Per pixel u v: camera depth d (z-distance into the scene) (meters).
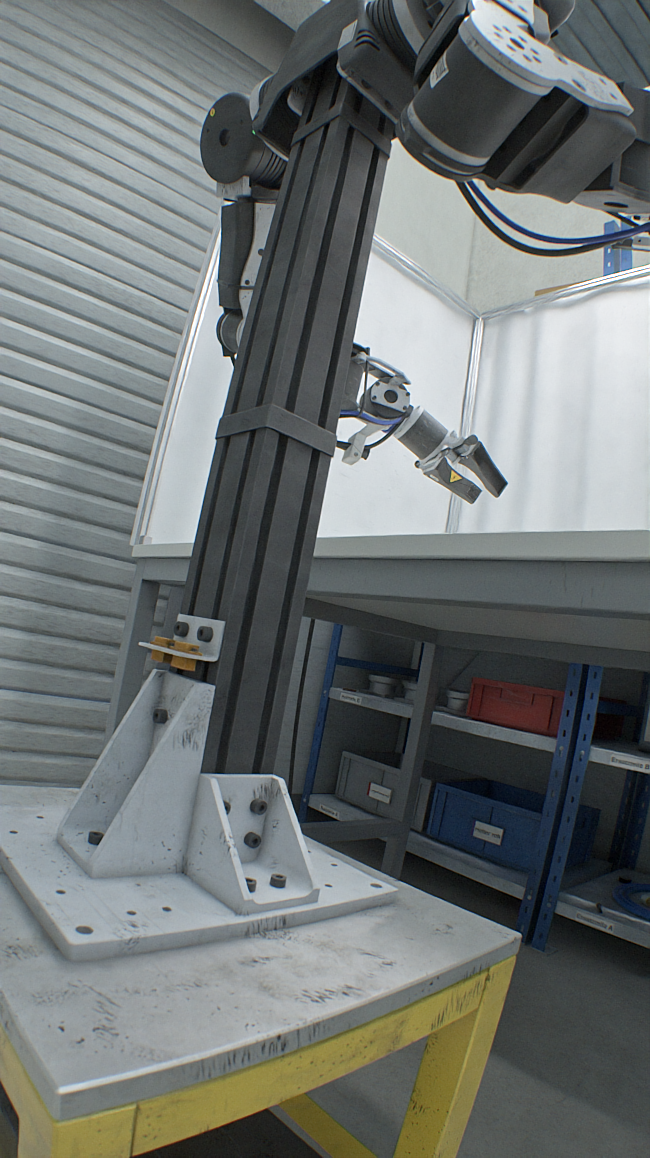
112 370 1.625
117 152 1.594
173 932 0.293
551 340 1.621
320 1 1.595
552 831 1.391
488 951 0.348
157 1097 0.197
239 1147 0.370
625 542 0.450
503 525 1.647
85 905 0.299
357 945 0.335
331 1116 0.692
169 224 1.710
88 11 1.483
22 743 1.474
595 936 1.437
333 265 0.438
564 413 1.564
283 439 0.425
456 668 2.329
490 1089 0.782
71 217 1.521
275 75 0.506
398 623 1.565
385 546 0.654
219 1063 0.213
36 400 1.488
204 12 1.755
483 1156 0.630
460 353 1.799
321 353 0.435
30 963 0.244
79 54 1.478
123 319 1.634
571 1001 1.082
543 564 0.515
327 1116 0.690
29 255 1.450
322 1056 0.256
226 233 0.639
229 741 0.399
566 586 0.494
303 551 0.432
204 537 0.436
